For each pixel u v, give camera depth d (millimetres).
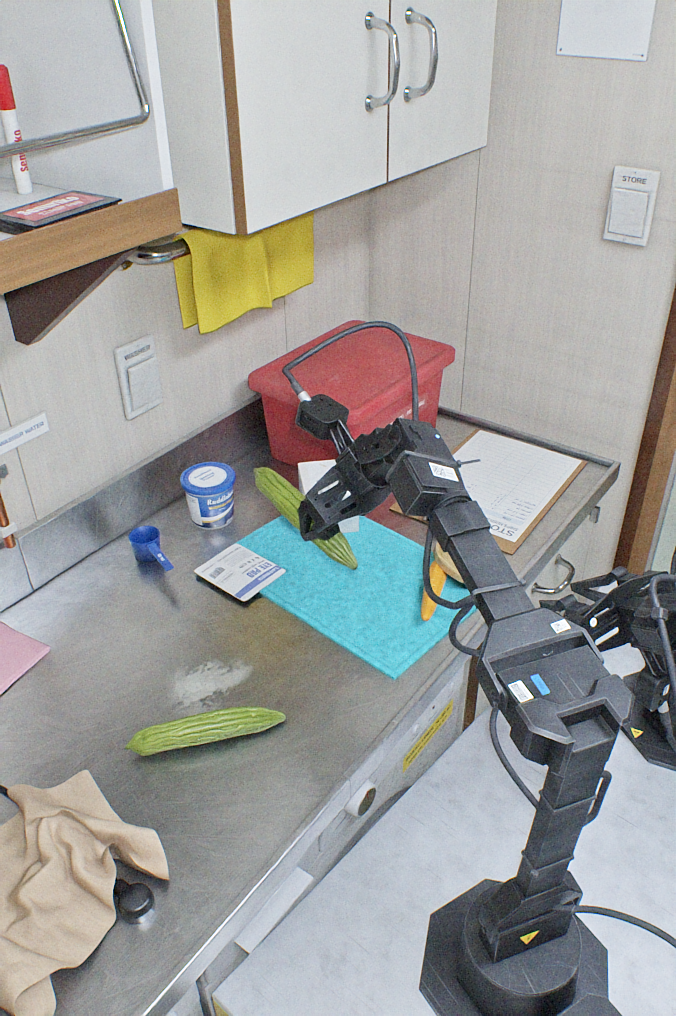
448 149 1262
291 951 932
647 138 1285
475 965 841
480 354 1669
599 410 1568
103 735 1021
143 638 1161
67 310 1008
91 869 841
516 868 1012
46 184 945
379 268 1715
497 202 1489
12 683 1093
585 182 1377
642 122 1278
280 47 906
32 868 847
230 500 1358
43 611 1210
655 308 1409
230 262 1277
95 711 1053
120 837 869
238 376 1505
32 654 1130
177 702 1064
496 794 1101
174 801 941
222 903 840
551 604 950
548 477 1478
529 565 1262
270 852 887
